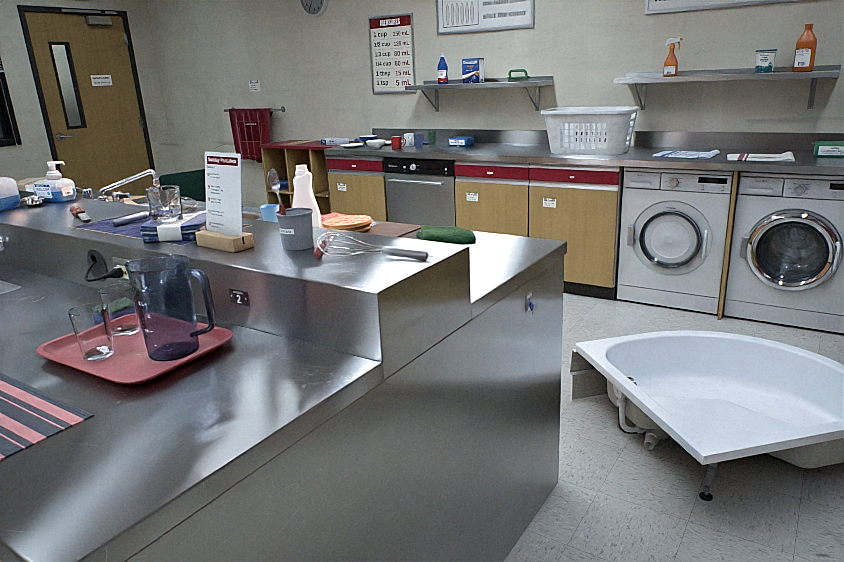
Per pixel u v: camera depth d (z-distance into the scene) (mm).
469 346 1533
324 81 5525
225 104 6299
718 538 1987
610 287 3950
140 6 6455
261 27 5743
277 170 5800
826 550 1918
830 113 3588
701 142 3980
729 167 3358
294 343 1331
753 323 3577
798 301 3430
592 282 4006
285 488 1039
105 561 776
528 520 2068
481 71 4528
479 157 4164
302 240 1481
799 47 3430
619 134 3794
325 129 5679
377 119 5332
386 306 1210
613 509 2138
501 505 1851
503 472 1828
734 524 2043
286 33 5603
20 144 5677
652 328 3573
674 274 3764
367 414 1208
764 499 2152
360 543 1249
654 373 2812
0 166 5576
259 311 1388
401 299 1251
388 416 1271
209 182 1554
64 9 5812
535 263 1812
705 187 3516
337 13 5241
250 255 1466
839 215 3209
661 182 3639
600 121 3796
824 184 3202
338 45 5330
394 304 1232
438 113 4991
